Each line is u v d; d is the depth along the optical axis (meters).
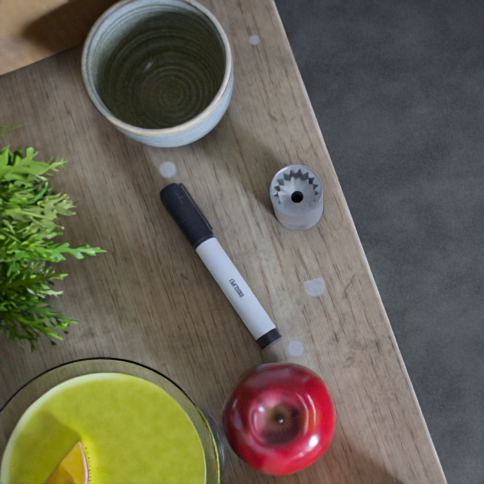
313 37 1.517
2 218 0.393
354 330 0.570
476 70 1.509
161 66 0.585
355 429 0.562
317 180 0.538
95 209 0.581
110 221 0.580
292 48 1.514
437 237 1.473
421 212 1.478
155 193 0.582
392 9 1.523
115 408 0.390
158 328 0.571
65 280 0.575
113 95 0.564
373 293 0.573
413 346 1.450
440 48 1.514
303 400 0.494
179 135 0.530
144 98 0.582
